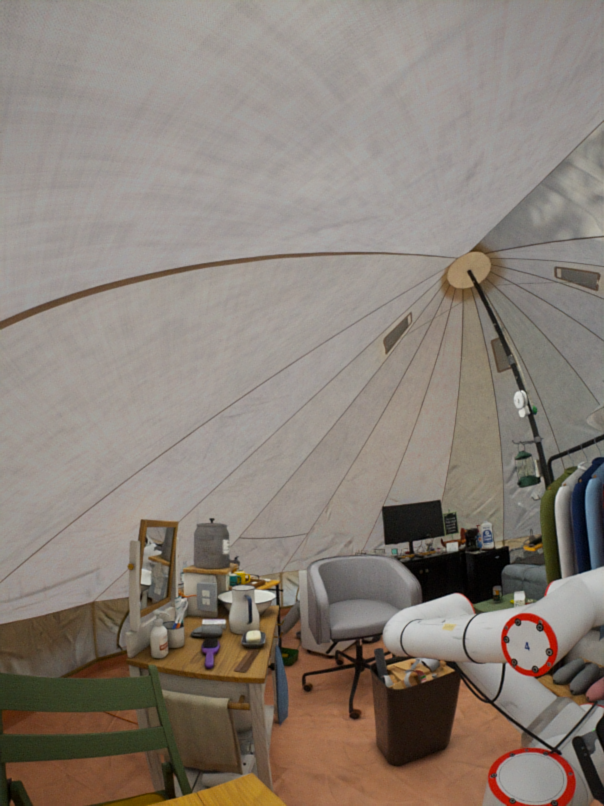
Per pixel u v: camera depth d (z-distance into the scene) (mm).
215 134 114
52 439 308
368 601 1675
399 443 2629
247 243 292
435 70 92
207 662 627
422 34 62
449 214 492
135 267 216
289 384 1232
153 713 459
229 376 665
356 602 1680
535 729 161
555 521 868
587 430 1910
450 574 2402
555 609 179
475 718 738
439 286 1901
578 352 1622
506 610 249
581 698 426
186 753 402
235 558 1289
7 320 149
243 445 1360
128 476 777
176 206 165
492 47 64
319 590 1432
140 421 494
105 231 145
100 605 1435
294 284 494
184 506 1371
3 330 152
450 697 710
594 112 126
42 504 409
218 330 442
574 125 164
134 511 969
